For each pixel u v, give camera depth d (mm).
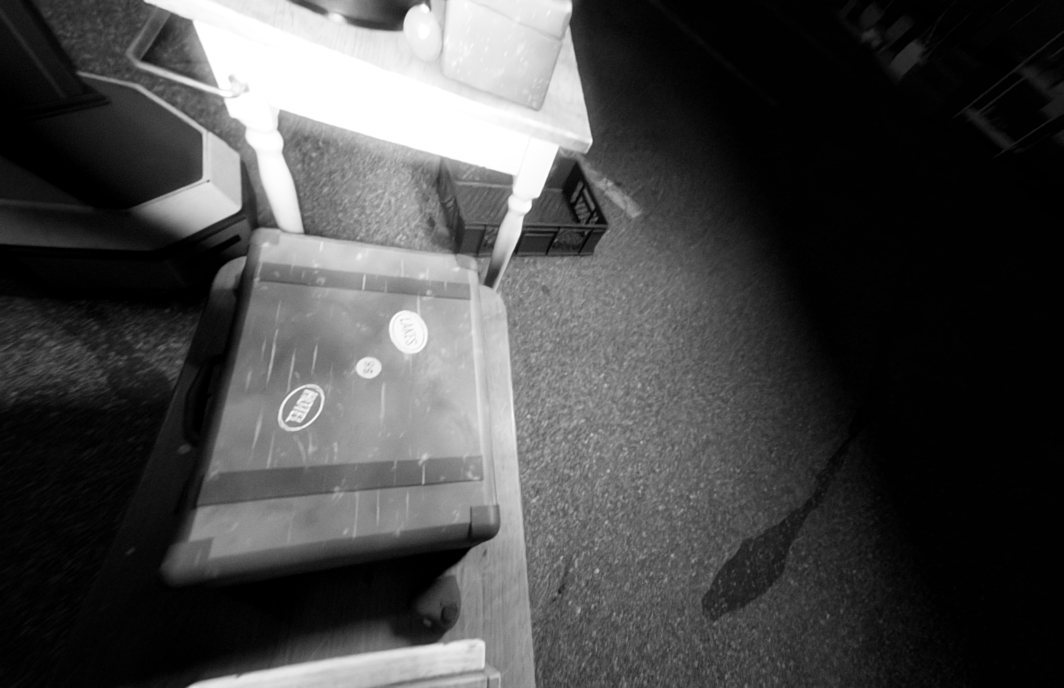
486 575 587
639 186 2096
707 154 2577
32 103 866
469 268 657
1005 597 1612
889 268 2744
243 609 481
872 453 1751
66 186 830
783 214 2565
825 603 1306
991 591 1601
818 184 3015
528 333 1382
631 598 1088
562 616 1006
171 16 1465
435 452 500
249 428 441
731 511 1340
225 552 388
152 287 966
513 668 547
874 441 1796
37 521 780
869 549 1483
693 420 1468
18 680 698
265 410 454
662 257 1873
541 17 561
